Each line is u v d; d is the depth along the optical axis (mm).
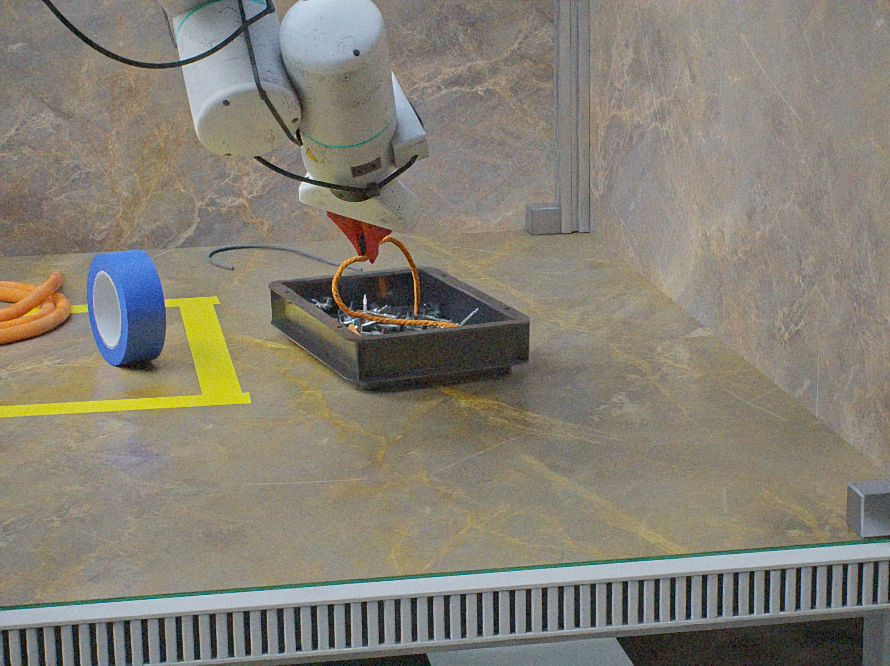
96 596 1605
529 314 2451
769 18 2098
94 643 1580
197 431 2020
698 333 2351
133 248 2840
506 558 1669
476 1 2840
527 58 2870
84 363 2273
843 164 1917
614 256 2749
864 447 1907
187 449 1965
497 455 1930
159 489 1852
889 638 1732
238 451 1956
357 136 2041
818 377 2017
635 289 2564
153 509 1800
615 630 1644
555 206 2895
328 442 1978
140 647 1583
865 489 1703
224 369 2237
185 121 2812
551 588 1628
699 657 3378
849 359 1931
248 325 2424
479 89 2869
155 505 1810
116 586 1625
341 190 2109
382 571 1646
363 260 2269
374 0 2817
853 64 1878
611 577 1634
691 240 2414
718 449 1935
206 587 1620
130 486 1862
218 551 1697
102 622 1574
